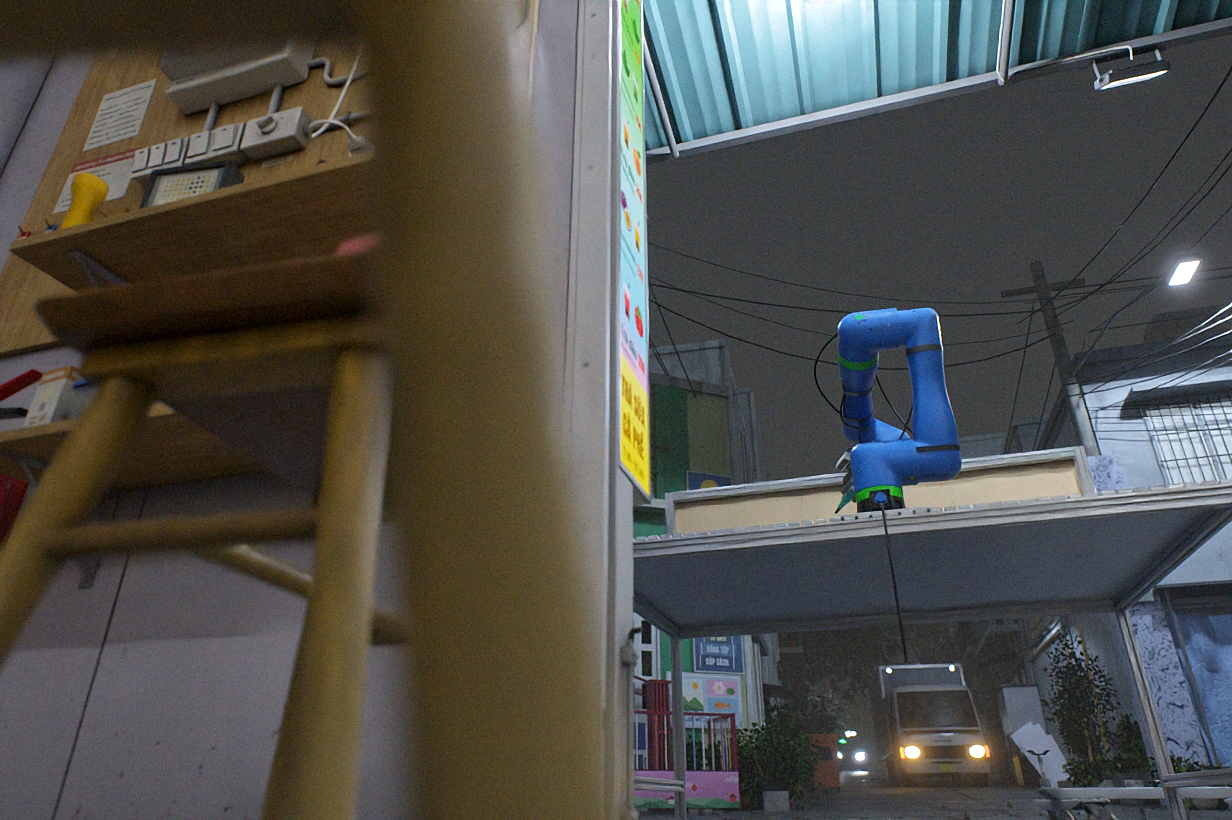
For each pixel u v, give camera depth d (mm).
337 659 377
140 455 1120
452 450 104
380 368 115
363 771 935
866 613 3175
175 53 155
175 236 1223
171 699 1058
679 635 3418
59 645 1155
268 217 1184
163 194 1296
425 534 101
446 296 111
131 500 1237
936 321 2346
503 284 114
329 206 1163
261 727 1000
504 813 89
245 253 1261
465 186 117
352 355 480
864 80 2988
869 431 2638
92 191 1332
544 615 99
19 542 456
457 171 118
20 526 462
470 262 113
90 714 1086
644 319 1353
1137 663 2874
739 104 3071
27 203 1710
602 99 1306
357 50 136
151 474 1184
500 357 109
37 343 1458
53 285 1522
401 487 105
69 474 480
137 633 1122
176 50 154
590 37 1384
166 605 1128
